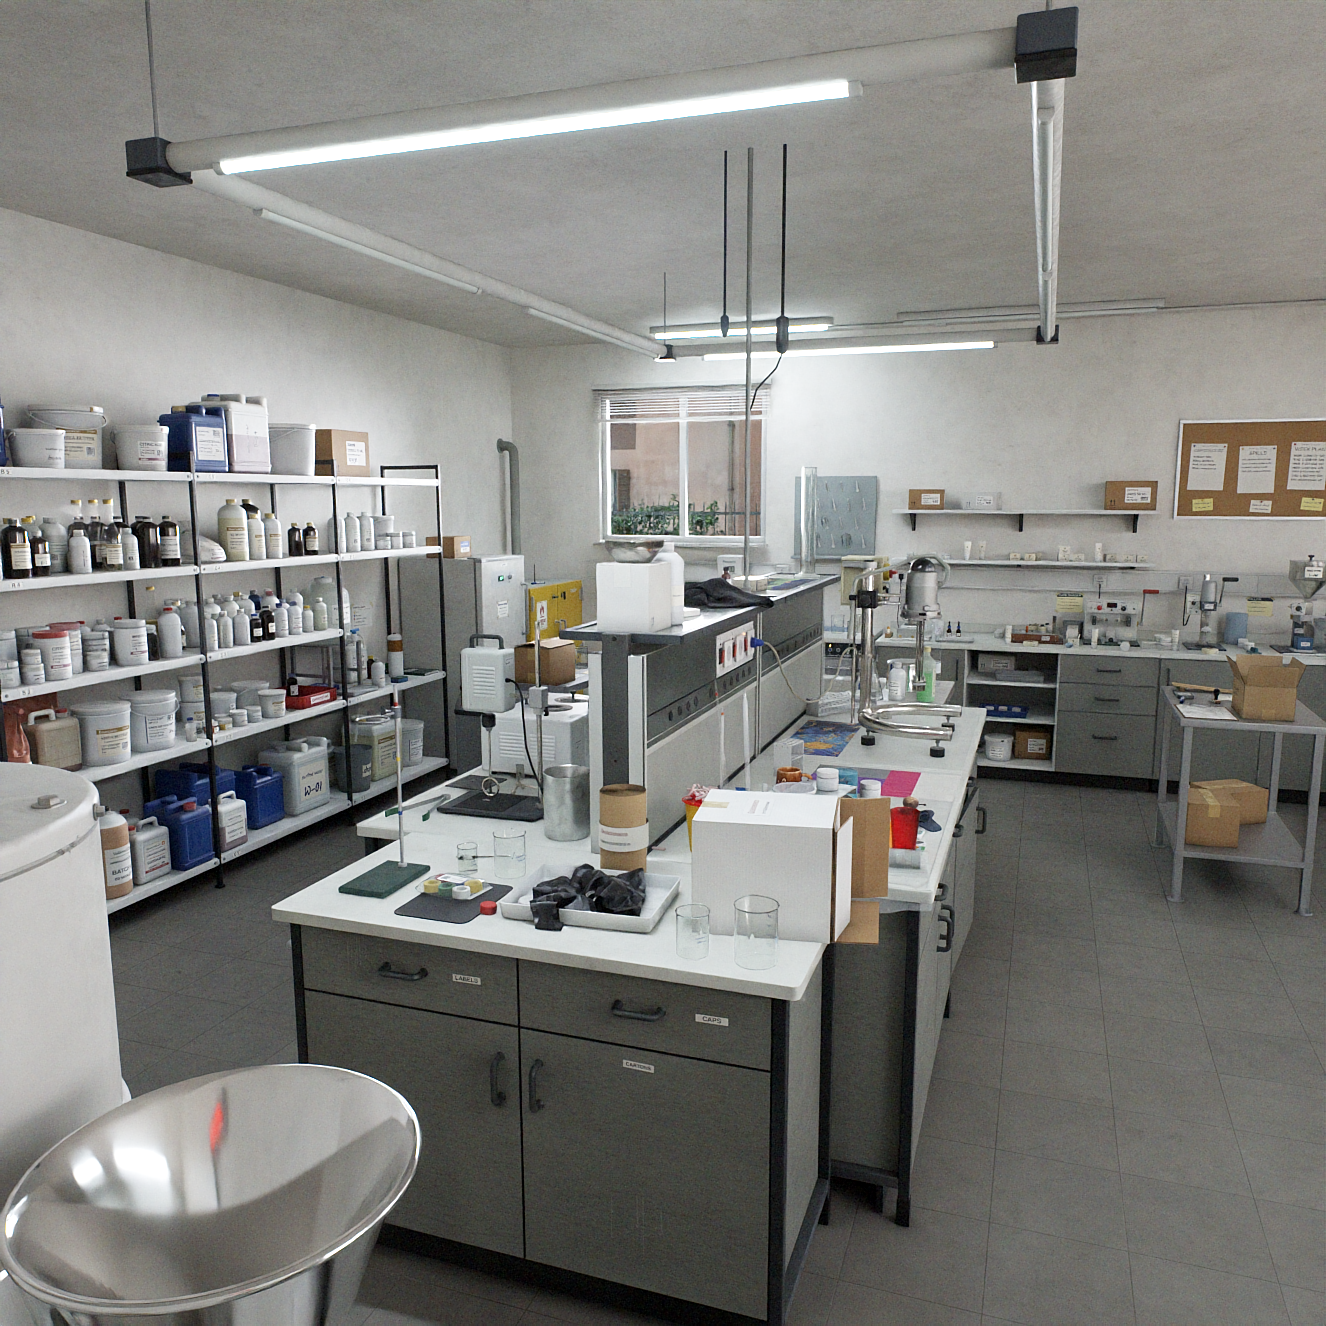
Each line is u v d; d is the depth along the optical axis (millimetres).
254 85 3067
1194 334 6867
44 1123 491
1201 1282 2527
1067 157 3725
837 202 4289
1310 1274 2553
